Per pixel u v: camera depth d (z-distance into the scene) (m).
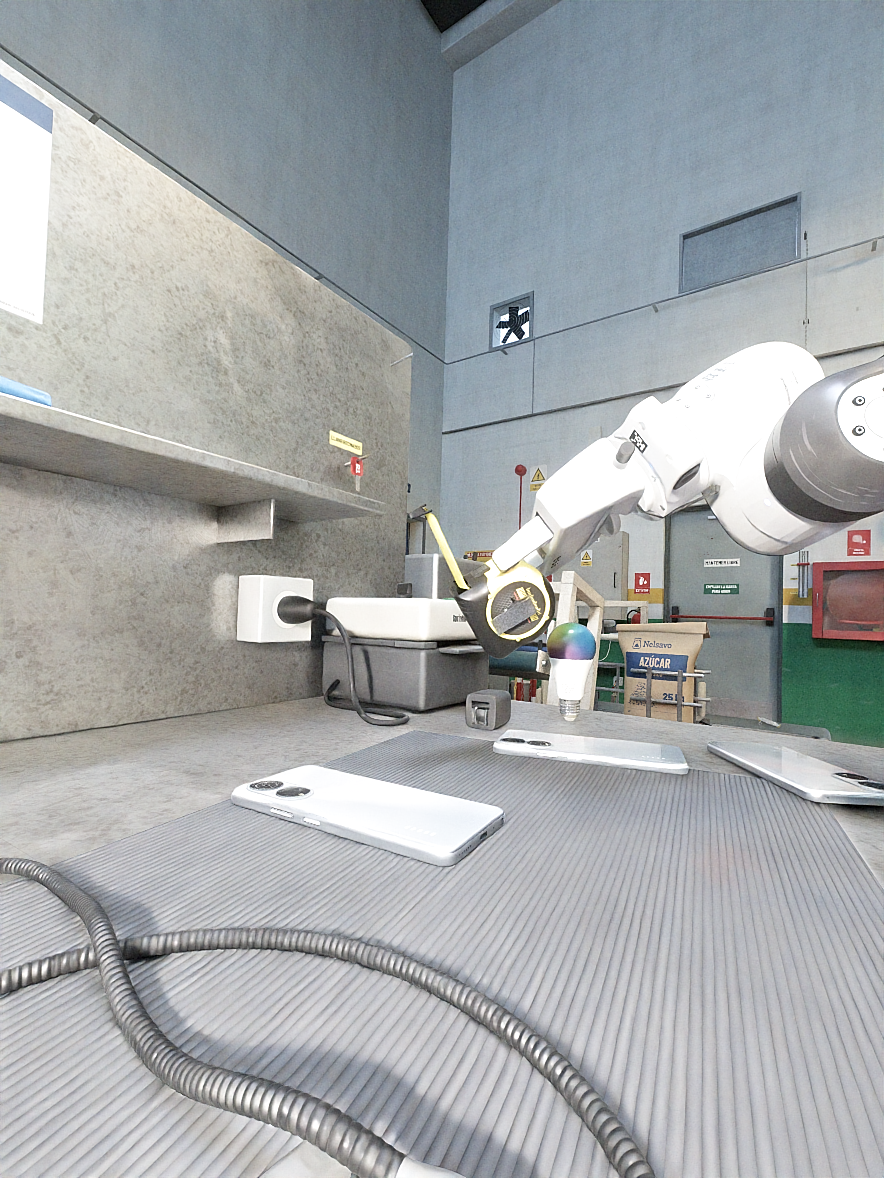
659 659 3.056
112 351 0.562
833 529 0.406
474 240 6.666
